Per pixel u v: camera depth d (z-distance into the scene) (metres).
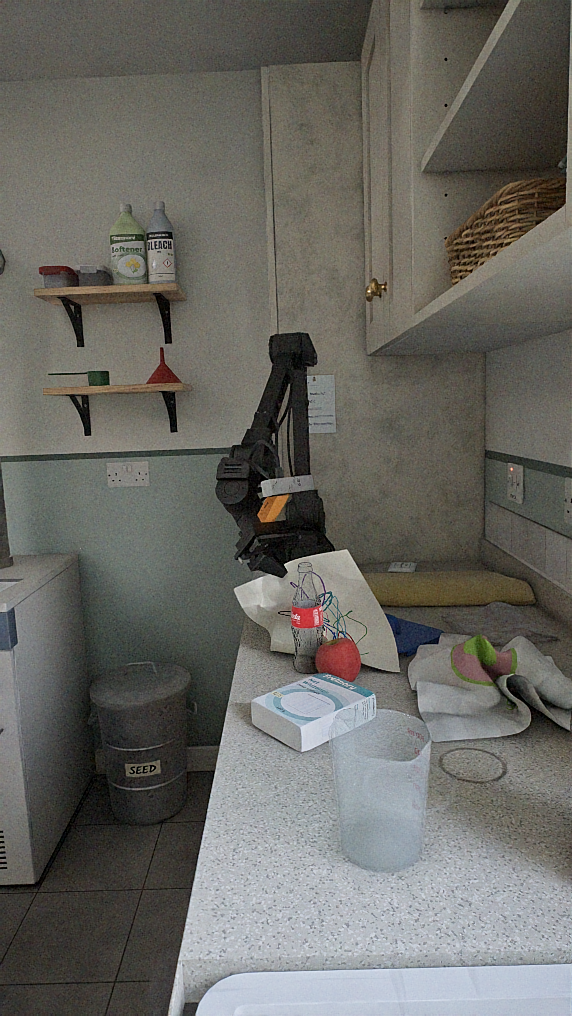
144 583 2.340
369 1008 0.475
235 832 0.654
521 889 0.563
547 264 0.597
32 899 1.820
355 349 1.675
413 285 1.030
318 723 0.809
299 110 1.591
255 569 1.088
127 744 2.068
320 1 1.743
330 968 0.505
